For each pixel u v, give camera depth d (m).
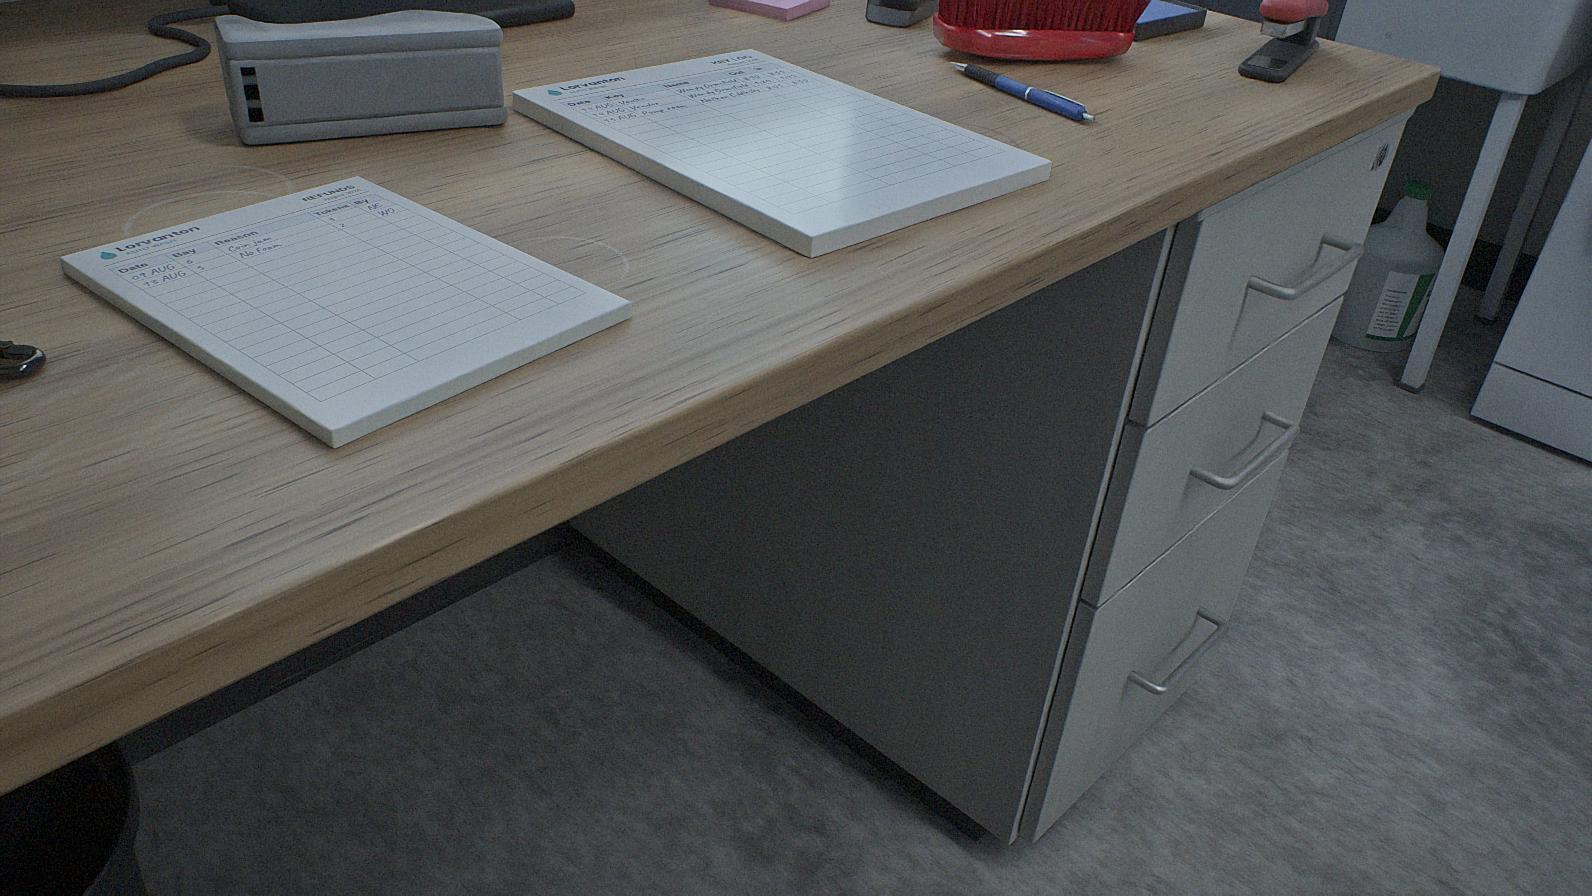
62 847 0.938
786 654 1.317
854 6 1.053
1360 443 1.951
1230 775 1.328
